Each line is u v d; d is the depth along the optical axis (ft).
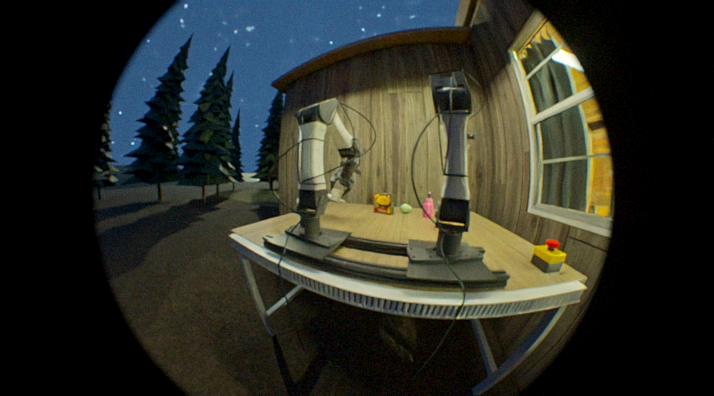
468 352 1.285
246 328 1.863
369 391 1.004
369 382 1.164
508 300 0.454
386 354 1.703
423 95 3.359
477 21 1.501
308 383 1.084
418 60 3.187
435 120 3.345
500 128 2.315
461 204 0.878
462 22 1.964
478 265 0.747
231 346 1.316
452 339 1.705
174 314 1.227
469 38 2.237
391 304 0.749
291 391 0.889
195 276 2.729
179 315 1.290
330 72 4.284
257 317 2.261
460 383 0.788
